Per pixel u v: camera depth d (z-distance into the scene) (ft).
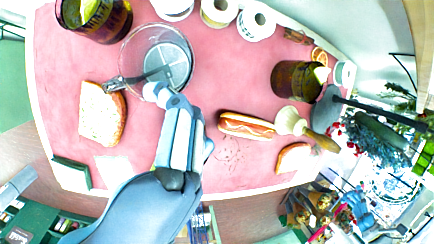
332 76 1.005
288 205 5.764
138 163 0.862
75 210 3.471
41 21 0.322
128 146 0.798
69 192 3.131
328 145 0.619
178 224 0.165
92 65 0.562
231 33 0.700
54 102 0.540
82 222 3.380
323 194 4.179
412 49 0.345
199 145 0.236
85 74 0.564
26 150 2.108
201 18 0.631
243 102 0.885
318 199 3.983
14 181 1.465
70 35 0.447
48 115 0.546
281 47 0.798
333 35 0.813
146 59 0.617
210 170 1.034
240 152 1.038
